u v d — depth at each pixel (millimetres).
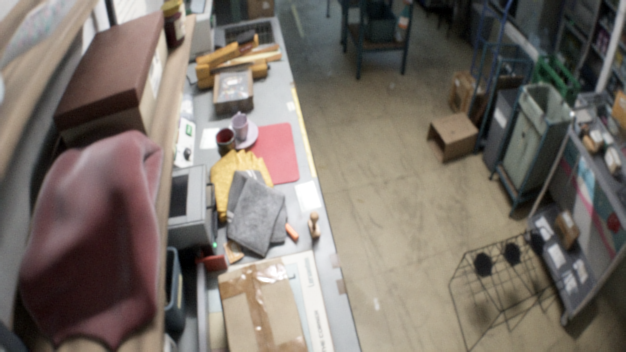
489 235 2121
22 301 352
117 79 571
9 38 356
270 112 1509
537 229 1939
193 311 924
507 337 1635
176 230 904
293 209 1177
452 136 2491
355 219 2238
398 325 1767
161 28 768
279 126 1442
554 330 1591
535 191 2170
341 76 3295
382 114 2931
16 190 424
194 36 1725
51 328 350
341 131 2783
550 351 1507
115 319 382
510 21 4589
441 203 2314
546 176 2122
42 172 537
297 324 761
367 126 2827
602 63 2927
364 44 3122
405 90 3174
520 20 4260
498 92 2289
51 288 360
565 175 2034
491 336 1658
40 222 388
